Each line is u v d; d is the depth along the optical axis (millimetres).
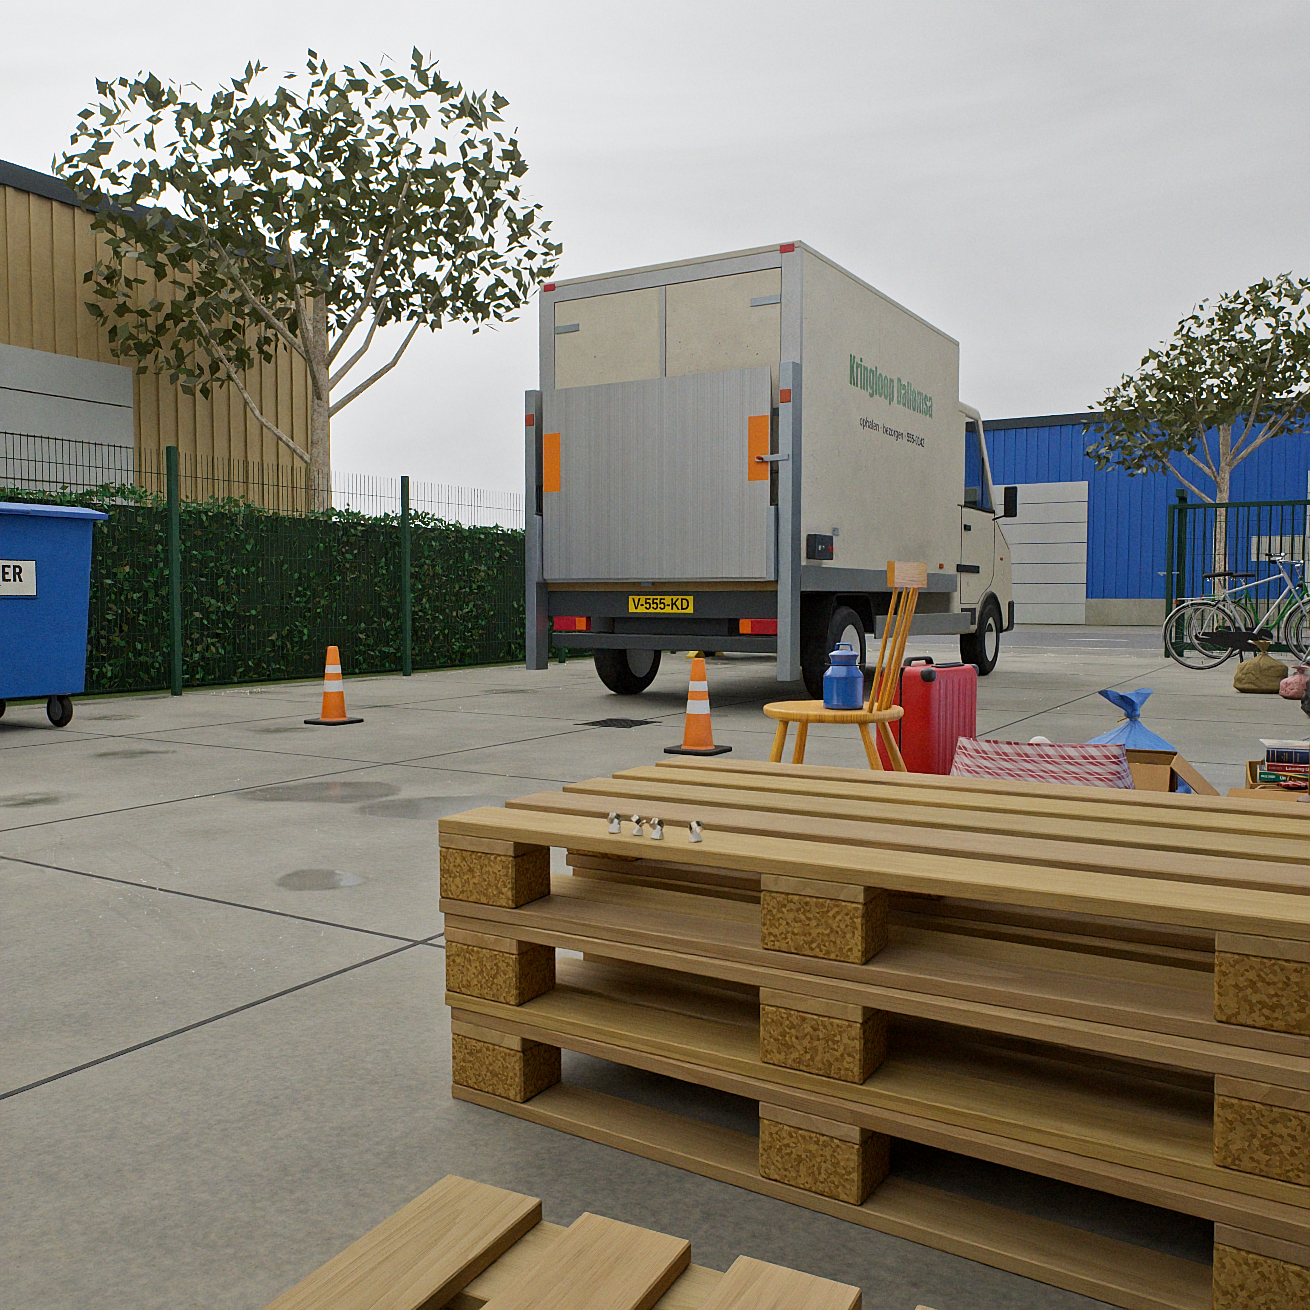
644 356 7843
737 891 1899
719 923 1635
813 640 7980
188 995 2244
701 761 2370
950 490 10023
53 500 8773
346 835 3740
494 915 1720
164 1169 1565
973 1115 1365
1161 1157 1261
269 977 2351
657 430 7647
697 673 5699
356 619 11469
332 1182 1531
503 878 1709
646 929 1605
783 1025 1487
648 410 7675
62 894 2999
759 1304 1030
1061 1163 1291
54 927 2702
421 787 4676
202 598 9802
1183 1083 1536
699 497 7509
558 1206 1471
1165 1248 1378
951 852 1558
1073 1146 1308
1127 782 2741
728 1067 1531
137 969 2400
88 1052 1964
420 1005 2191
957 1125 1376
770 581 7434
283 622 10689
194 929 2687
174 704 8202
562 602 8274
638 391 7708
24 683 6501
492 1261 1131
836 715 3174
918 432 9255
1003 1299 1278
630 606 7982
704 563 7511
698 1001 1799
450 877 1757
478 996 1746
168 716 7393
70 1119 1713
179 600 8913
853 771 2238
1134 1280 1276
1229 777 4961
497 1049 1735
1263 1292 1186
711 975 1538
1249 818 1770
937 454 9687
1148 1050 1263
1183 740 6231
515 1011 1711
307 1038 2027
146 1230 1414
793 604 7242
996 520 11438
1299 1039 1218
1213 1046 1248
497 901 1716
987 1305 1267
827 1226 1425
